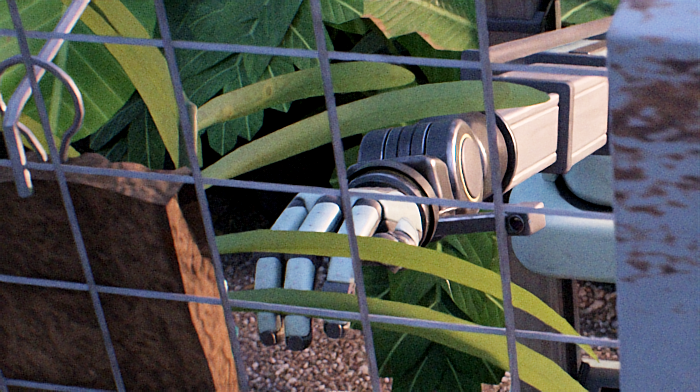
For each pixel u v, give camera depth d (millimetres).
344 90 698
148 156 2624
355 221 862
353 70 694
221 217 3291
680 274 358
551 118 1319
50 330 568
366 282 2491
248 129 2270
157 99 677
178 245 543
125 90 2547
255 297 641
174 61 477
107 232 535
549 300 2219
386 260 676
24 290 559
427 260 674
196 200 546
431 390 2485
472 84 724
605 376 2426
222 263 3158
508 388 2807
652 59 327
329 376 2859
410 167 994
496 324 2462
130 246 536
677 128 335
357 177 983
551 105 1315
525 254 1839
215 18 2356
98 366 573
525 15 1964
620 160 343
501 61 1237
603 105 1498
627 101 334
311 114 3155
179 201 542
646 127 337
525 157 1240
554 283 2197
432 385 2484
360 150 1056
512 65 455
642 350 373
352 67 693
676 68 327
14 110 509
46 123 502
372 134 1066
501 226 486
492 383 2479
